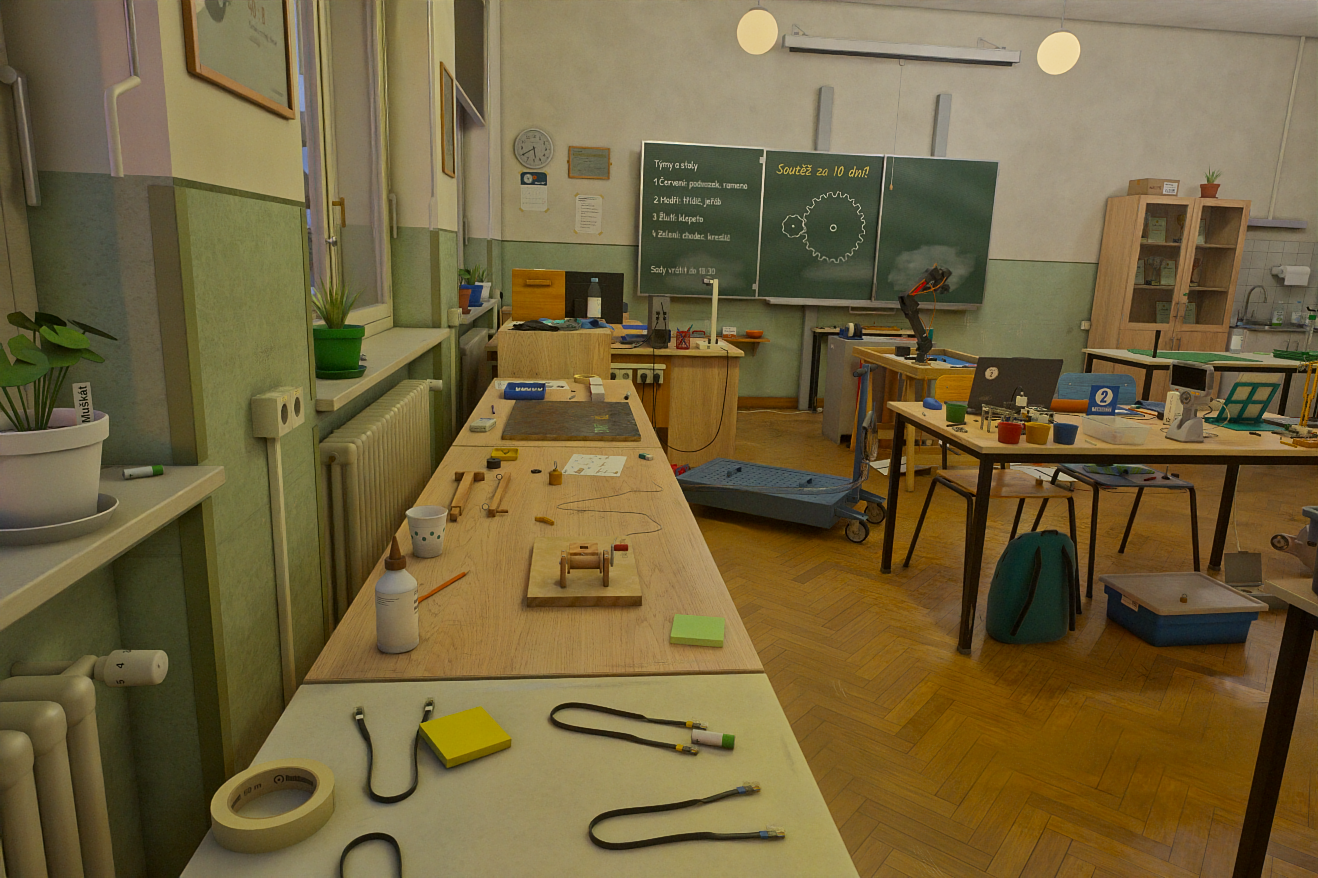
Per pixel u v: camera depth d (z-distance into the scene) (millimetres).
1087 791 2034
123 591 1299
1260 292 7452
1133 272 6818
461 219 5716
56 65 1135
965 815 1928
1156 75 6933
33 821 892
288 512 1683
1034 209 7060
